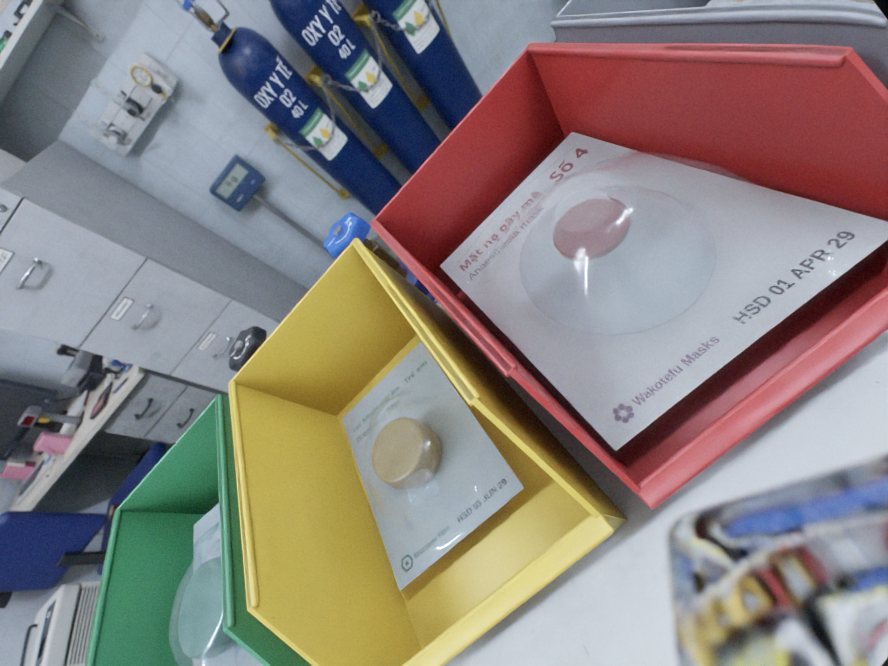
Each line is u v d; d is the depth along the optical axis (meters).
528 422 0.219
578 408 0.198
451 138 0.270
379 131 1.718
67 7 1.246
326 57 1.441
